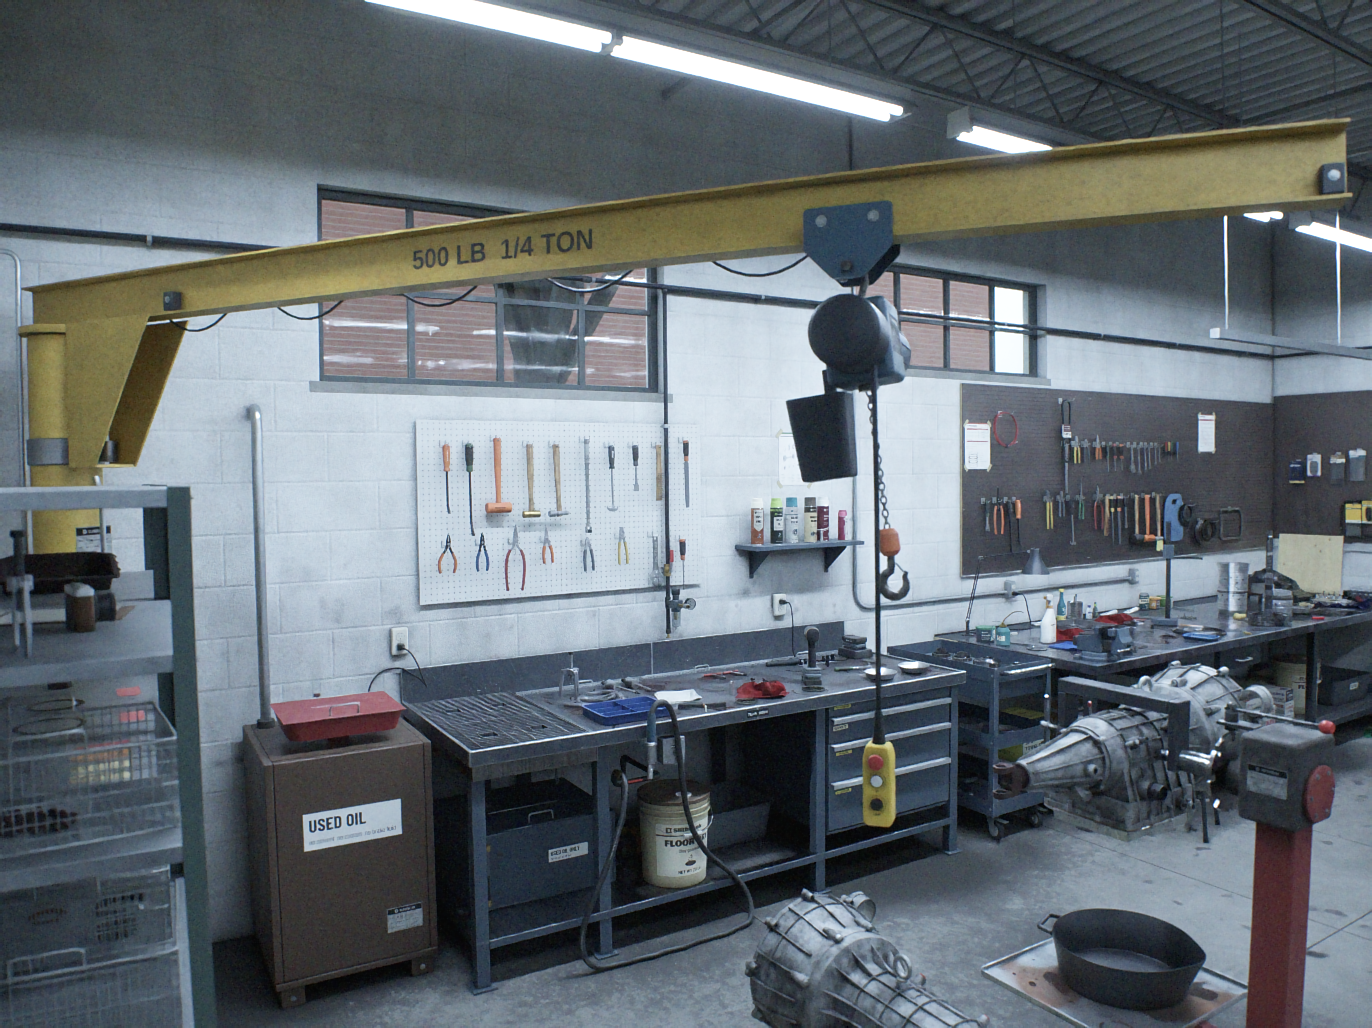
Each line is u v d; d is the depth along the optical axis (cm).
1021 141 380.8
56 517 309.4
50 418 308.0
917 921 391.1
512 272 245.7
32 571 262.0
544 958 364.5
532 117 433.9
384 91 399.5
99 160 346.4
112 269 350.1
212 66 365.1
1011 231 206.1
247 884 380.2
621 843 404.9
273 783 323.5
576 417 449.7
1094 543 646.7
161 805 174.8
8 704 176.0
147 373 312.4
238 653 376.9
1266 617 582.1
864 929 255.4
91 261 346.4
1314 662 603.2
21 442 314.8
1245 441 742.9
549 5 274.9
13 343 334.4
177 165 360.2
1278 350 761.3
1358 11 445.9
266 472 380.6
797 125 511.0
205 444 368.7
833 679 450.3
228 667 375.2
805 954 250.6
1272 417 763.5
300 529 387.9
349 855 336.6
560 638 448.6
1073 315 632.3
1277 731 235.4
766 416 505.6
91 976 180.2
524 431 434.1
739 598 500.1
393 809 344.3
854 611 540.5
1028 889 418.8
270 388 380.4
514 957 365.3
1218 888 412.6
